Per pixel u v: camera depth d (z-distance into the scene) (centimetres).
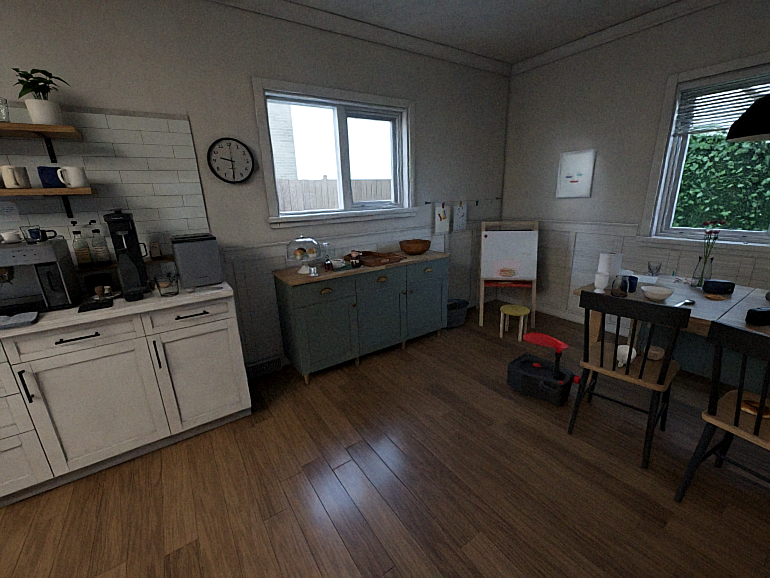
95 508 159.3
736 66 228.5
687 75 249.3
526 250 340.1
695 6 238.8
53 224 187.7
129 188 203.1
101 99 188.5
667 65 258.6
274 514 153.0
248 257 250.7
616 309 161.4
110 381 170.1
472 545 136.6
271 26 228.1
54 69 176.1
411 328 301.2
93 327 161.2
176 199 217.7
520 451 184.3
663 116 264.9
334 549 137.0
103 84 187.7
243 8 216.0
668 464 172.3
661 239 278.3
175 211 218.8
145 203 209.0
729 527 140.0
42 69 173.7
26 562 136.3
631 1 241.3
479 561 130.6
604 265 217.3
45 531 149.0
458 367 273.6
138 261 192.6
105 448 174.7
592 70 300.7
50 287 157.6
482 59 333.0
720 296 193.0
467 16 253.8
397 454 185.3
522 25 271.1
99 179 194.6
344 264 265.9
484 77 346.2
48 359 154.1
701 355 241.8
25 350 149.6
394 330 291.2
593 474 168.0
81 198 191.9
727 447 163.6
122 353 170.4
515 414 214.5
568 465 173.9
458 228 363.4
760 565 125.8
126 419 177.7
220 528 147.4
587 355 183.4
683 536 137.1
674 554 130.6
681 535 137.5
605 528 141.4
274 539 141.9
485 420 209.9
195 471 178.8
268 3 220.6
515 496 157.6
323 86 256.1
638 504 151.4
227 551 137.7
